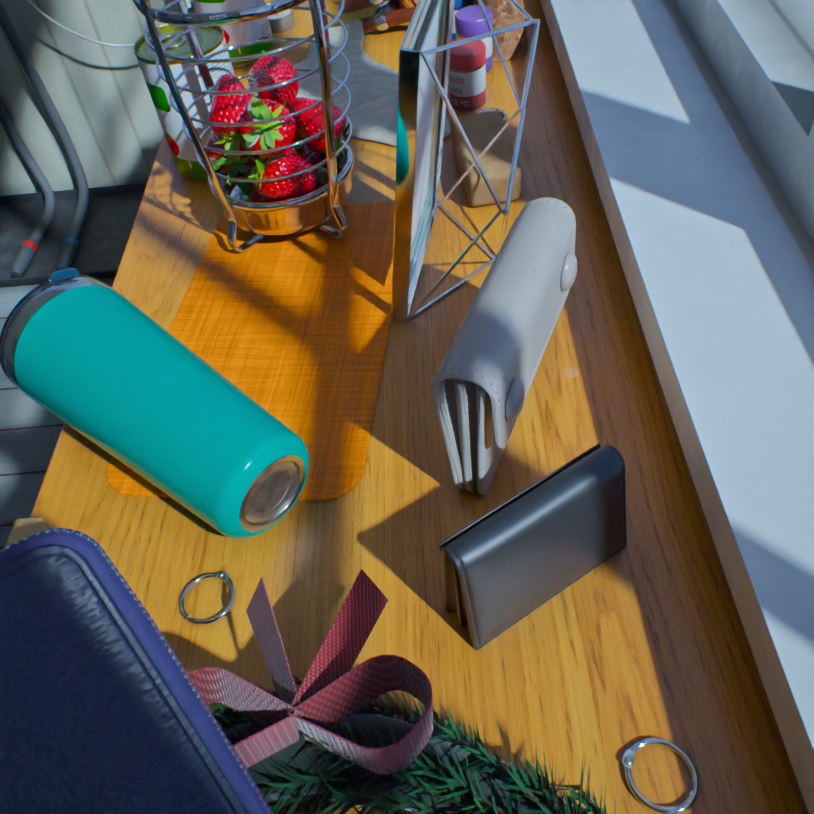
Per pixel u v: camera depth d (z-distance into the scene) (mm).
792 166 533
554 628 414
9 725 273
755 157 580
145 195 736
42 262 2080
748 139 596
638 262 519
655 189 569
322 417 528
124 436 457
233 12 508
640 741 371
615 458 397
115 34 1997
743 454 410
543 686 395
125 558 472
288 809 349
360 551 457
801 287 487
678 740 373
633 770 366
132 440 454
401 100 461
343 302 604
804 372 442
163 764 286
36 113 2142
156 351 474
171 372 462
